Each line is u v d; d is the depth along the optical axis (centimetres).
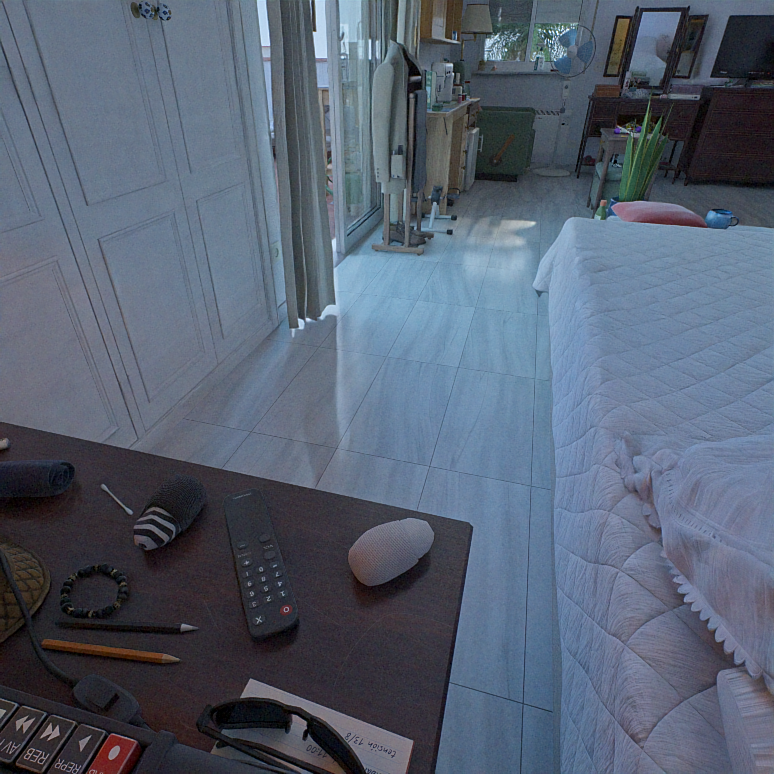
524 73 514.7
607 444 75.8
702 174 488.9
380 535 51.2
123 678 43.3
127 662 44.4
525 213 399.9
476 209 409.0
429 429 163.9
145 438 150.3
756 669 35.8
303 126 182.7
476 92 542.8
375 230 355.3
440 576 52.2
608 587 58.7
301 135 184.9
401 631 47.1
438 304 248.2
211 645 45.8
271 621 45.8
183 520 54.8
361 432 162.2
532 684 97.0
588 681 61.1
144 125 132.0
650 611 52.1
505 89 534.2
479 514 133.3
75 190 114.8
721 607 42.0
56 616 48.0
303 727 39.6
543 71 517.2
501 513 133.7
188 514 55.5
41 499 60.6
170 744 26.3
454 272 286.2
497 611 109.8
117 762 25.1
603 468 72.0
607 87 475.0
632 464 68.3
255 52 177.5
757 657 35.9
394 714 41.1
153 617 48.0
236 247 184.5
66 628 47.0
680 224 193.0
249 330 203.6
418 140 283.7
